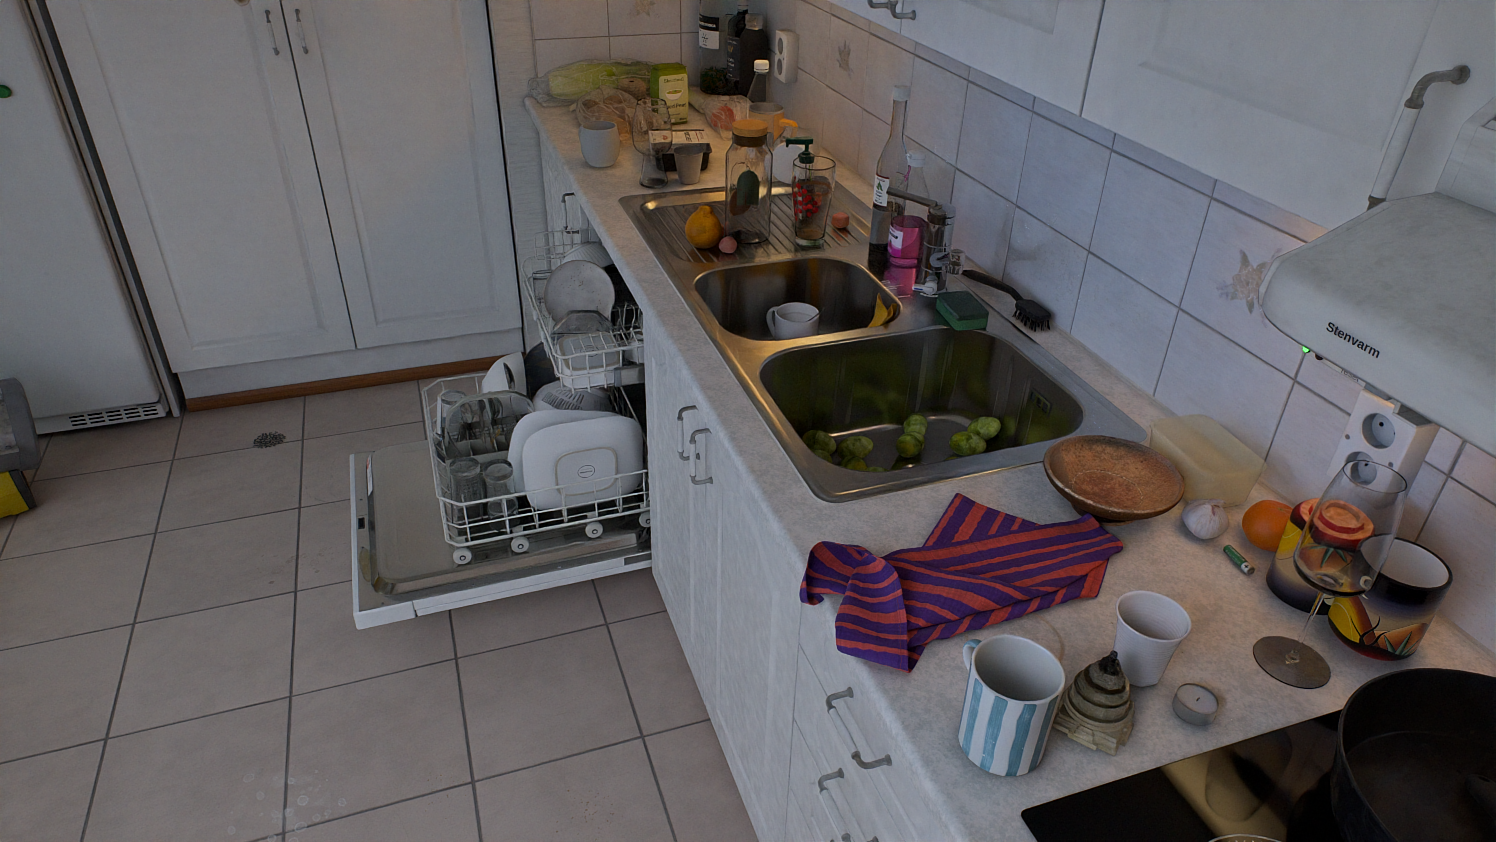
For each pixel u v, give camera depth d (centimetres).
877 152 214.8
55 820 183.2
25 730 199.9
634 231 194.2
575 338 198.4
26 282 257.8
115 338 272.1
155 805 186.1
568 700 209.1
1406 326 53.2
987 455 131.0
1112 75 94.3
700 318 162.4
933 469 128.0
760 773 156.3
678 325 161.0
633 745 199.8
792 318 184.4
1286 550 107.4
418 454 241.7
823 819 128.7
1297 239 117.1
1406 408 55.9
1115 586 110.4
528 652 220.3
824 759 124.9
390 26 260.1
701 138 230.1
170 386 291.9
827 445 157.8
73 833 181.1
